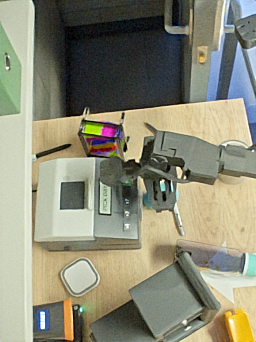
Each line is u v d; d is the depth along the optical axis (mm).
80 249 987
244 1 1293
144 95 2199
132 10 2204
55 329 786
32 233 1036
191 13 980
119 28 2311
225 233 1002
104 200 923
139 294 760
